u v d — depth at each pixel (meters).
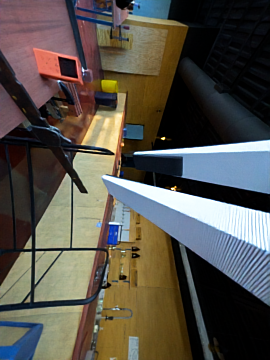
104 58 4.620
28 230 1.728
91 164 2.711
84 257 1.654
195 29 4.217
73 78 0.458
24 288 1.473
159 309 3.057
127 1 1.779
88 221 1.933
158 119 6.451
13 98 0.360
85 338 1.303
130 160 13.015
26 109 0.381
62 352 1.254
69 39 0.648
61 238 1.770
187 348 2.807
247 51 3.174
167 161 0.058
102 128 3.672
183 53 4.597
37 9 0.458
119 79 5.179
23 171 1.562
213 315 3.591
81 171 2.559
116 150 2.934
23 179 1.570
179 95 5.579
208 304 3.720
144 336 2.824
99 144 3.185
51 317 1.361
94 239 1.785
